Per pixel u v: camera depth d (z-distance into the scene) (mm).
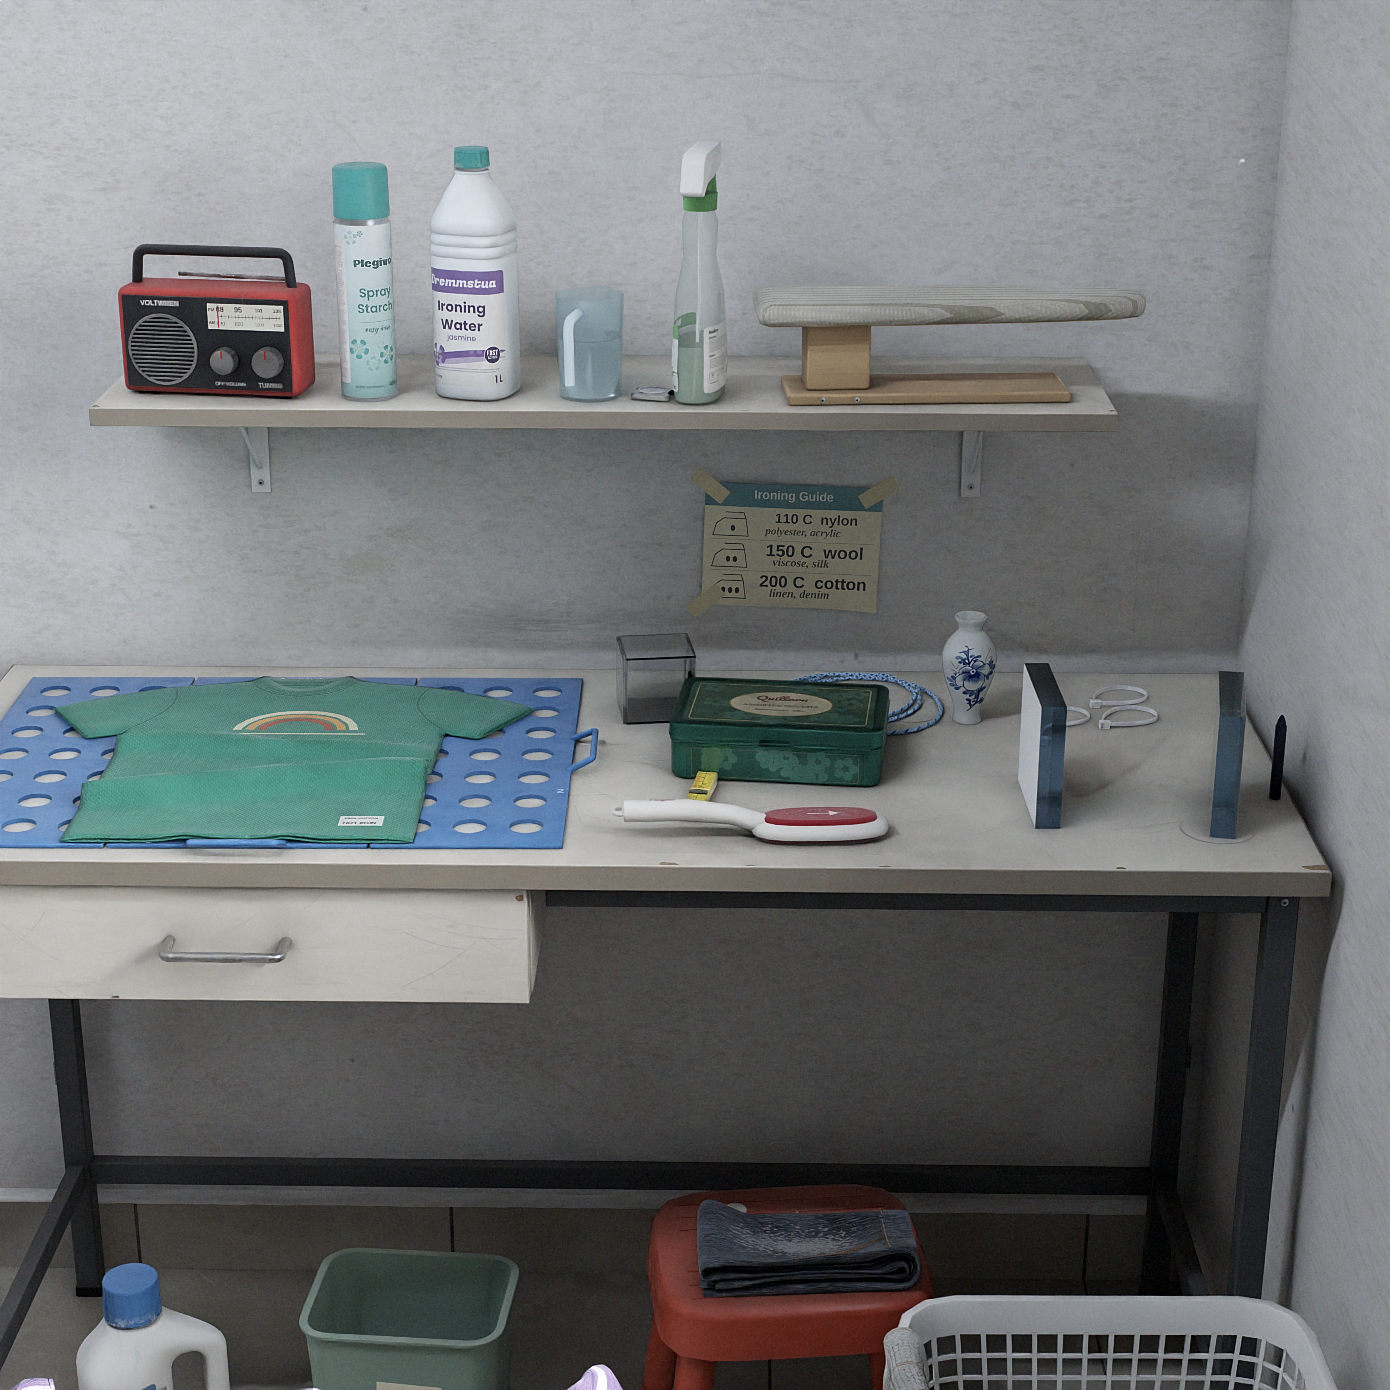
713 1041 3045
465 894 2371
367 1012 3041
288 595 2853
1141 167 2664
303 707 2717
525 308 2731
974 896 2389
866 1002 3022
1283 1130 2600
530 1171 3036
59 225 2709
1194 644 2853
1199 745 2638
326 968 2402
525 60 2637
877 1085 3062
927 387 2549
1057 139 2655
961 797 2504
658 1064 3058
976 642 2655
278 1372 2960
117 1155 3061
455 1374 2632
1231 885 2341
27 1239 3153
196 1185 3132
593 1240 3137
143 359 2547
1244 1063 2799
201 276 2561
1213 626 2845
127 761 2570
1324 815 2431
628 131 2661
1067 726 2690
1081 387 2601
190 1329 2683
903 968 3005
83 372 2766
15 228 2711
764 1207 2748
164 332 2532
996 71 2632
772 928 2990
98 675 2839
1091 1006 3018
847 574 2828
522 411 2504
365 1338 2619
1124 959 2995
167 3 2624
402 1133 3099
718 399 2550
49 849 2382
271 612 2861
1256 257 2695
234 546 2834
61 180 2691
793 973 3011
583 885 2354
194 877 2359
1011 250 2698
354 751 2580
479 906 2375
